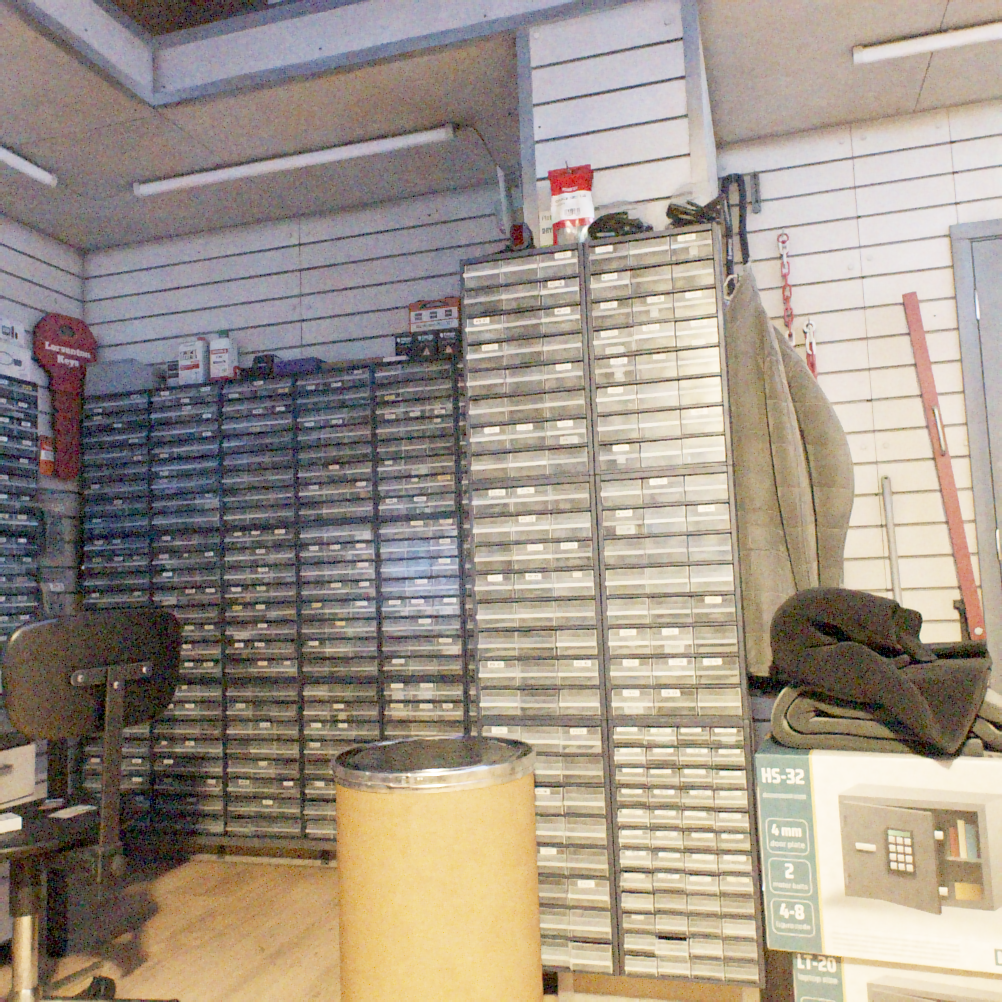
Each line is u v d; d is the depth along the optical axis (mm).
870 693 1654
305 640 3248
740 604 1982
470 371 2200
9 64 2457
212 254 3637
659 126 2266
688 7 2266
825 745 1756
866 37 2495
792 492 2041
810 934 1695
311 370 3304
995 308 2819
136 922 2821
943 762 1630
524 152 2360
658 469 2054
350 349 3433
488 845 1721
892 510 2824
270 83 2598
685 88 2255
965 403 2810
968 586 2692
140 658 1974
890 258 2915
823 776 1705
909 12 2390
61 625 1815
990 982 1612
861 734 1729
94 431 3553
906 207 2913
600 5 2321
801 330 2976
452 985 1670
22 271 3491
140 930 2752
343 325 3449
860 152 2965
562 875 2047
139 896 3062
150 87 2688
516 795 1782
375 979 1699
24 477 3272
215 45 2647
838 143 2987
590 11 2328
